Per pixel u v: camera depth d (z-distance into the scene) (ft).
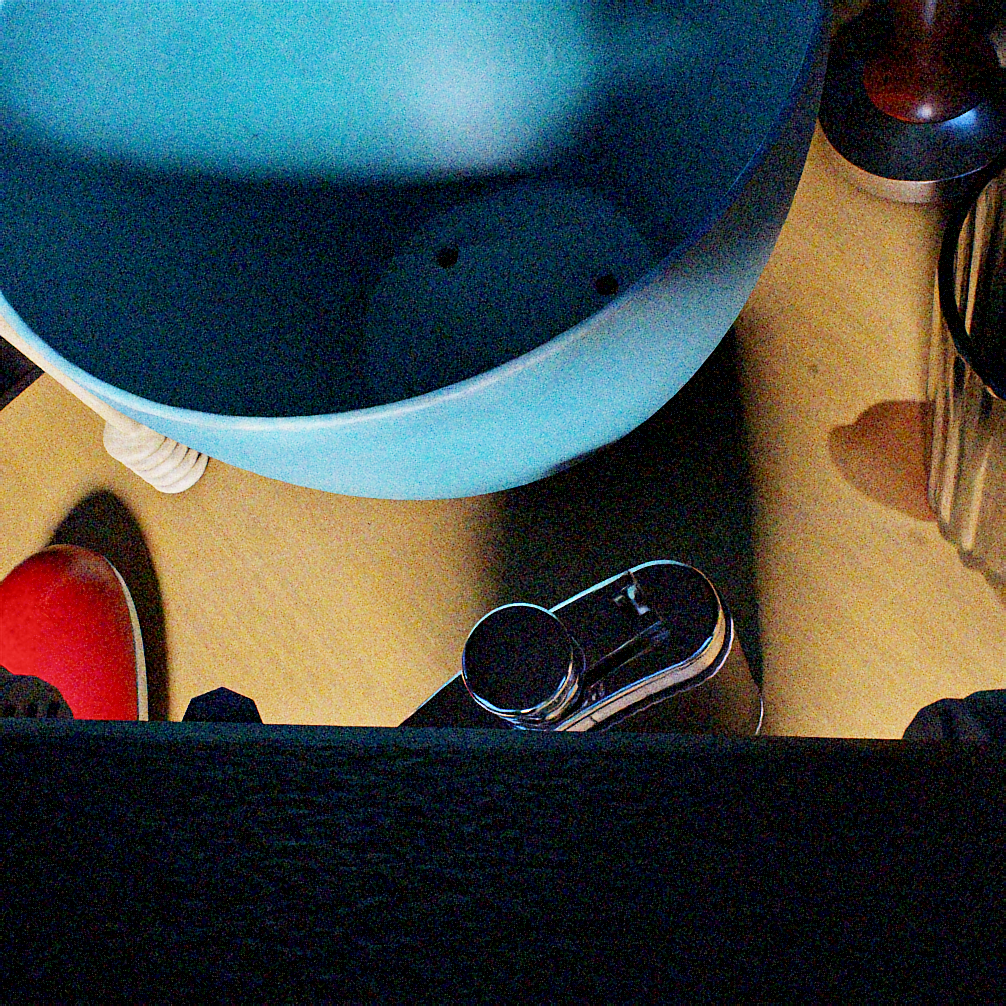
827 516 0.997
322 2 1.077
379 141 1.155
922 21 0.950
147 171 1.025
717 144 1.010
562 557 1.048
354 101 1.133
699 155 1.036
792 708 0.948
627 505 1.049
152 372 0.930
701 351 0.803
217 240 1.078
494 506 1.083
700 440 1.052
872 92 1.055
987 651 0.924
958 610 0.941
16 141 0.904
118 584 1.104
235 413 0.979
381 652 1.062
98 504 1.203
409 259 1.185
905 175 1.048
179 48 1.030
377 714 1.041
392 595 1.079
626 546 1.035
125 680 1.049
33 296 0.841
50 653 1.020
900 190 1.062
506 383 0.668
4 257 0.834
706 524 1.023
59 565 1.076
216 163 1.079
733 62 0.963
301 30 1.084
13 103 0.905
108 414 1.076
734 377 1.065
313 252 1.145
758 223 0.714
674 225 1.079
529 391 0.685
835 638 0.959
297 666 1.079
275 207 1.122
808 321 1.065
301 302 1.129
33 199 0.908
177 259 1.039
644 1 1.022
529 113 1.142
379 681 1.052
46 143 0.934
